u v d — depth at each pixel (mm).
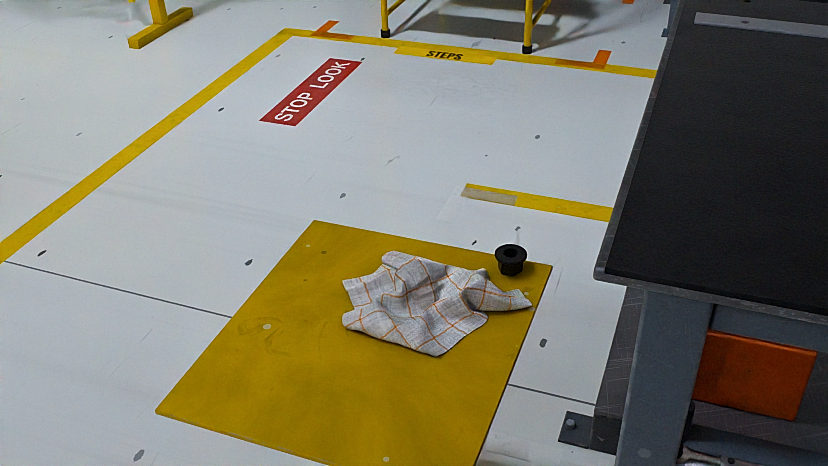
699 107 755
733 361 1439
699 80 803
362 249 1284
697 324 608
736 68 824
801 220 599
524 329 1119
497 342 1100
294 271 1243
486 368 1060
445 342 1100
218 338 1124
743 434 1449
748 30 908
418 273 1154
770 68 822
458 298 1117
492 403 1009
